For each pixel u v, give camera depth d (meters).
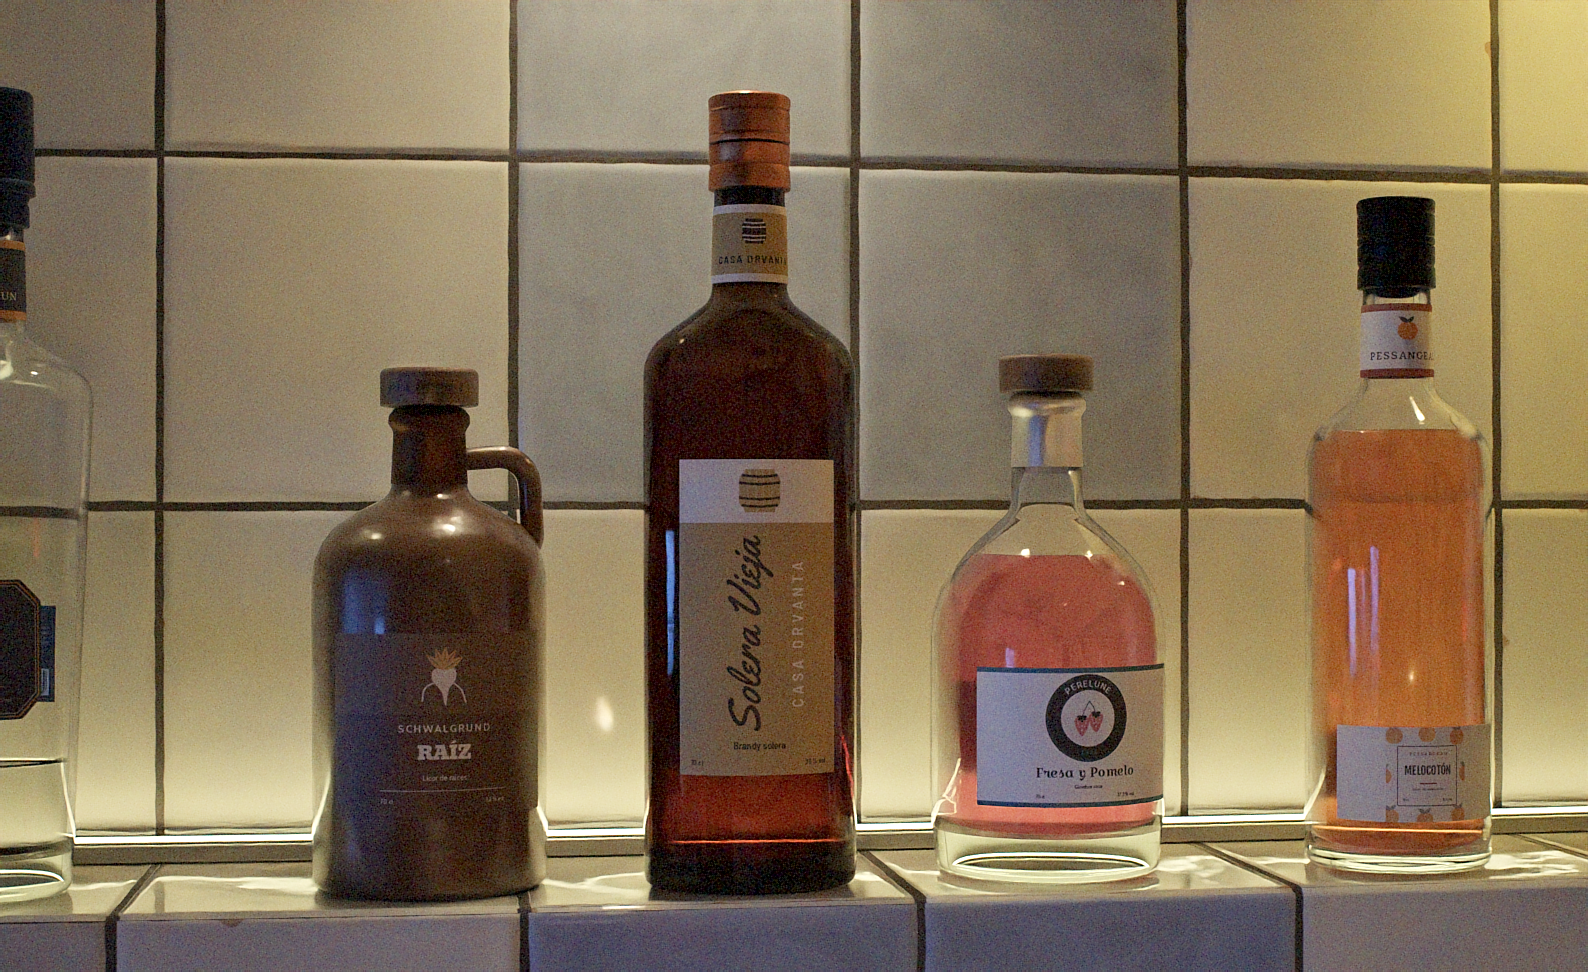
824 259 1.072
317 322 1.041
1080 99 1.089
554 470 1.055
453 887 0.916
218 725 1.034
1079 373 0.983
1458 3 1.115
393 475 0.952
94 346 1.027
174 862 1.012
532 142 1.054
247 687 1.036
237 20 1.036
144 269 1.030
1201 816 1.096
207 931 0.887
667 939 0.911
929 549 1.078
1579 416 1.122
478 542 0.926
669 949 0.911
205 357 1.034
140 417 1.030
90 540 1.027
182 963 0.885
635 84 1.061
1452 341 1.114
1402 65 1.111
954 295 1.080
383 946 0.896
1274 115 1.102
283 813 1.038
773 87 1.069
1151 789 0.968
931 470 1.079
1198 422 1.096
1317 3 1.105
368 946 0.895
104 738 1.027
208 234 1.034
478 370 1.050
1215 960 0.941
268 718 1.037
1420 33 1.112
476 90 1.051
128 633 1.029
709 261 1.065
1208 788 1.096
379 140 1.045
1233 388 1.099
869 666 1.074
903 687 1.076
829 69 1.073
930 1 1.079
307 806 1.039
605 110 1.059
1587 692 1.122
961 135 1.081
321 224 1.041
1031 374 0.981
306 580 1.040
